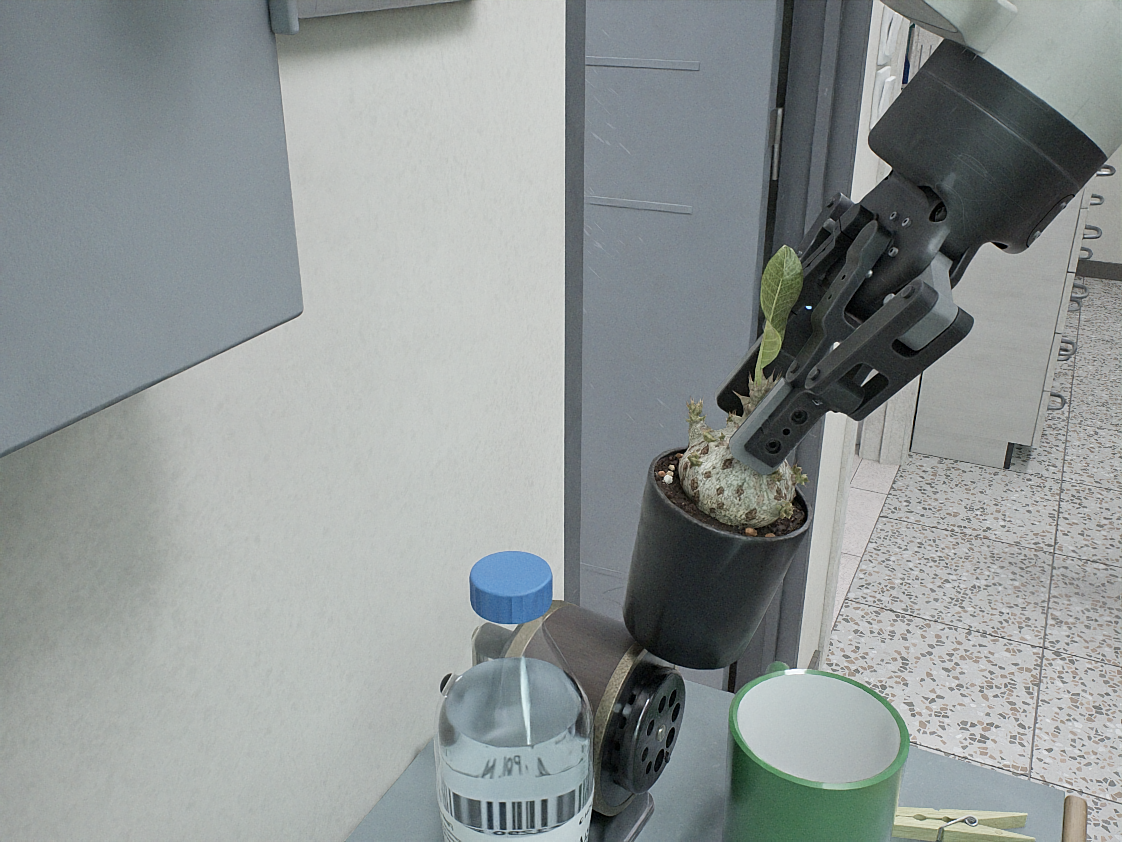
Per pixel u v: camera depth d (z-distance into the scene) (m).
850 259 0.413
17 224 0.238
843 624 2.240
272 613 0.467
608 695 0.482
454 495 0.600
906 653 2.150
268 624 0.466
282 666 0.481
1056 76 0.362
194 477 0.407
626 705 0.491
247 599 0.449
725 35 1.439
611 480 1.789
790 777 0.464
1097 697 2.028
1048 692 2.041
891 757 0.503
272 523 0.455
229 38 0.285
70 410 0.260
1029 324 2.711
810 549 1.777
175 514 0.401
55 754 0.369
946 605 2.302
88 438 0.357
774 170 1.528
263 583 0.457
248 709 0.464
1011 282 2.692
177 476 0.398
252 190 0.304
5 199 0.234
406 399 0.535
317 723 0.515
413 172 0.504
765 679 0.525
